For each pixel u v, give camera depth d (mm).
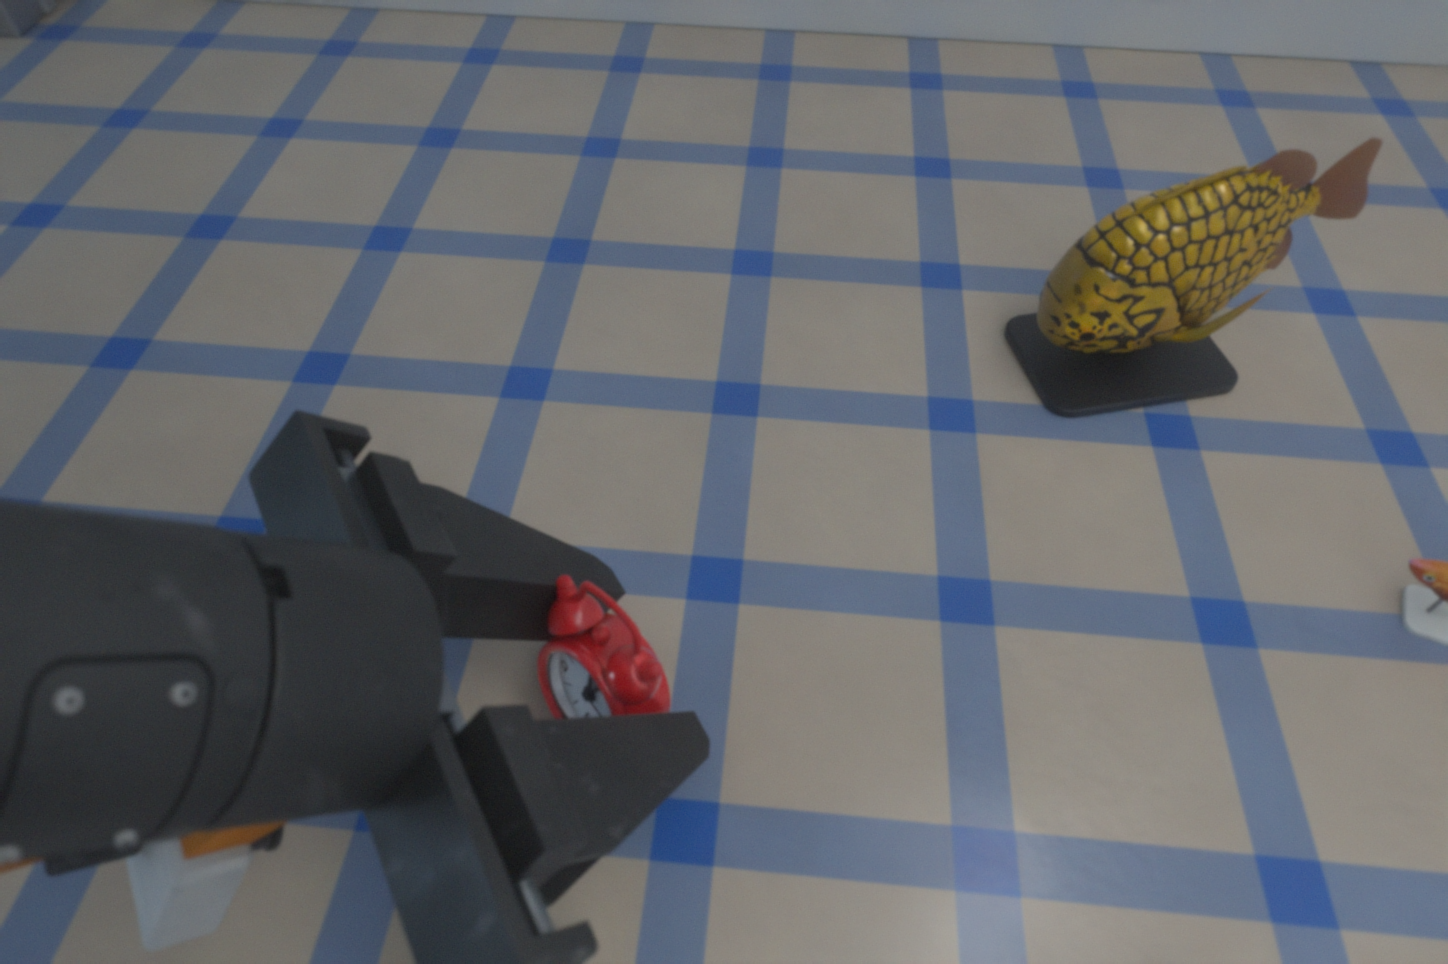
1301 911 258
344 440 249
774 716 293
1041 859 266
